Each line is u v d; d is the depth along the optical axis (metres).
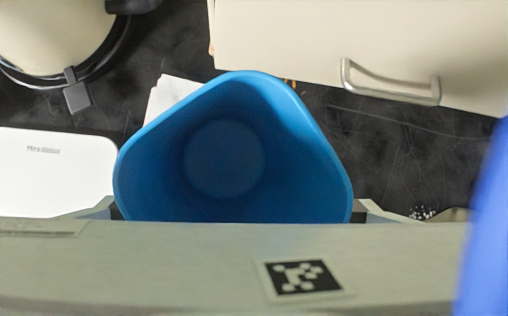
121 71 0.405
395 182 0.419
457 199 0.423
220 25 0.318
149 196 0.136
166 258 0.073
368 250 0.078
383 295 0.062
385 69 0.344
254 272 0.069
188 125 0.169
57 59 0.340
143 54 0.405
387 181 0.419
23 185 0.384
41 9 0.269
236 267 0.070
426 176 0.421
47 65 0.343
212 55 0.403
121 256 0.072
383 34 0.309
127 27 0.383
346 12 0.298
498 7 0.281
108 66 0.396
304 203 0.150
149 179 0.142
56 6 0.280
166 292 0.061
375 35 0.310
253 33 0.323
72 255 0.071
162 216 0.137
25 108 0.400
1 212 0.383
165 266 0.070
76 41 0.334
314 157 0.134
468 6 0.283
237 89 0.130
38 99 0.401
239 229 0.087
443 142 0.421
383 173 0.419
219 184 0.211
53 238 0.078
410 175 0.420
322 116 0.415
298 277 0.067
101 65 0.382
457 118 0.422
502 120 0.424
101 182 0.388
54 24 0.293
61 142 0.385
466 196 0.424
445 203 0.423
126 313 0.057
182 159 0.205
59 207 0.386
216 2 0.300
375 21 0.301
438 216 0.406
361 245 0.081
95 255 0.072
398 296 0.061
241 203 0.202
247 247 0.079
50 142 0.385
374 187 0.418
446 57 0.319
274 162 0.197
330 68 0.355
